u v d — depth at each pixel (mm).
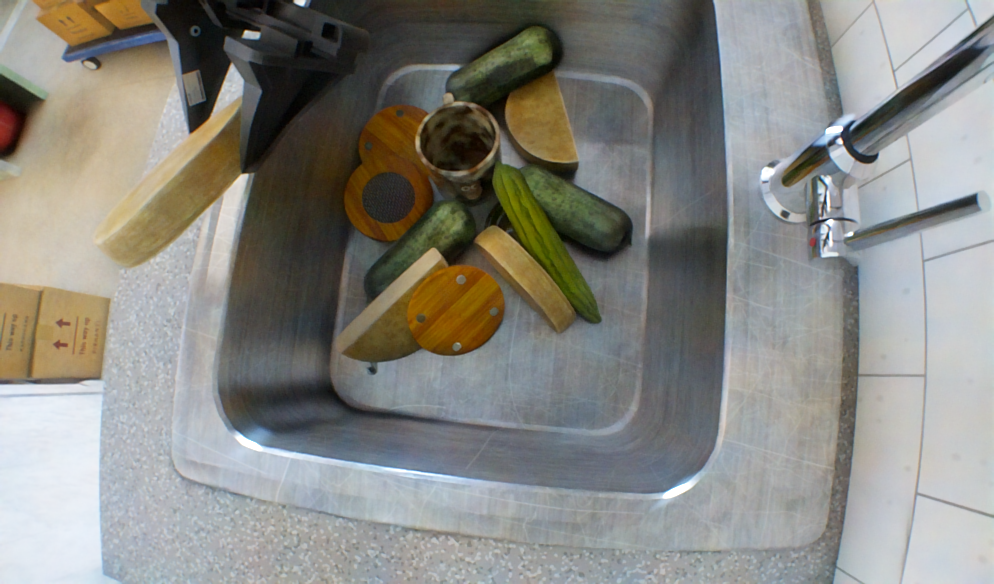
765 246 283
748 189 287
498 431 419
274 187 321
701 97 341
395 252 410
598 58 451
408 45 450
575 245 460
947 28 178
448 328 414
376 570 262
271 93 183
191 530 264
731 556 262
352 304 454
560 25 408
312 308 402
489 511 265
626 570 262
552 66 413
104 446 270
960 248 188
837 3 285
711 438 279
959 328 188
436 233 409
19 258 1231
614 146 472
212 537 263
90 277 1218
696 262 337
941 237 203
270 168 312
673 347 369
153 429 272
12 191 1268
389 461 285
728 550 262
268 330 335
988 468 157
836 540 262
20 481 389
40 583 224
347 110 416
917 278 222
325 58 168
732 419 270
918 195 221
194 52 188
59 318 998
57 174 1269
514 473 292
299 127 340
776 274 281
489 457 325
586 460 342
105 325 1192
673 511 264
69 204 1252
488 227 461
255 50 140
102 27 1103
